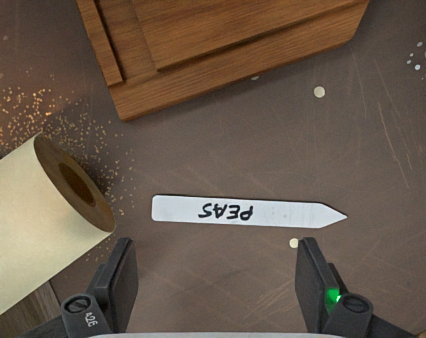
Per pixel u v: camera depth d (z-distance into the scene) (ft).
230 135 0.751
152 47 0.679
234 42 0.690
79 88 0.732
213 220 0.745
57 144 0.730
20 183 0.528
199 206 0.743
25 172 0.533
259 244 0.755
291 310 0.760
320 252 0.511
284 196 0.758
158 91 0.699
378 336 0.398
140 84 0.697
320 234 0.763
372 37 0.767
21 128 0.726
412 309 0.776
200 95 0.738
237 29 0.688
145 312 0.742
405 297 0.775
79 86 0.732
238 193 0.752
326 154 0.763
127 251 0.525
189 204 0.742
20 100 0.726
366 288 0.769
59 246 0.554
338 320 0.397
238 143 0.752
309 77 0.760
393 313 0.773
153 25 0.679
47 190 0.524
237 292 0.753
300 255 0.545
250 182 0.754
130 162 0.739
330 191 0.764
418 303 0.776
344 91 0.764
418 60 0.773
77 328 0.389
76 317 0.405
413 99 0.773
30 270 0.555
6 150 0.725
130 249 0.536
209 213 0.744
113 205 0.738
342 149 0.765
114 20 0.694
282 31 0.713
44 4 0.728
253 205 0.750
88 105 0.734
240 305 0.754
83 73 0.733
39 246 0.539
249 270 0.755
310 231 0.762
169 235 0.744
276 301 0.758
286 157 0.758
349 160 0.766
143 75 0.697
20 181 0.529
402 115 0.772
